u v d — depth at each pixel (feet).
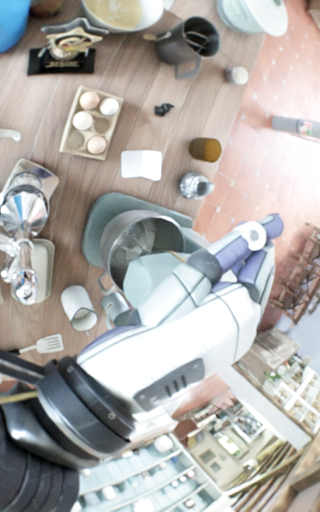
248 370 12.842
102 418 0.261
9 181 1.260
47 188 1.466
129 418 0.294
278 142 7.620
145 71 1.480
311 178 10.778
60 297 2.040
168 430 7.013
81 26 0.657
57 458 0.230
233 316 0.348
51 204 1.619
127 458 6.087
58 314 2.104
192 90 1.809
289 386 12.324
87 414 0.248
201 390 15.788
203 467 16.768
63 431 0.230
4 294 1.651
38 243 1.670
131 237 2.051
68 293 1.974
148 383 0.305
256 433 24.803
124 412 0.289
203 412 19.211
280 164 8.324
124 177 1.888
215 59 1.728
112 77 1.372
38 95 1.140
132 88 1.513
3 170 1.257
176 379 0.333
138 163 1.899
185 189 2.151
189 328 0.333
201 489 5.371
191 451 18.802
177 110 1.845
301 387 12.327
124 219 1.566
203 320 0.339
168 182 2.191
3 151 1.192
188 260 0.402
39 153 1.373
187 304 0.349
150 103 1.672
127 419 0.291
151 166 1.807
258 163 7.454
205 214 7.045
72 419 0.236
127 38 1.223
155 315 0.346
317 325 15.254
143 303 0.372
